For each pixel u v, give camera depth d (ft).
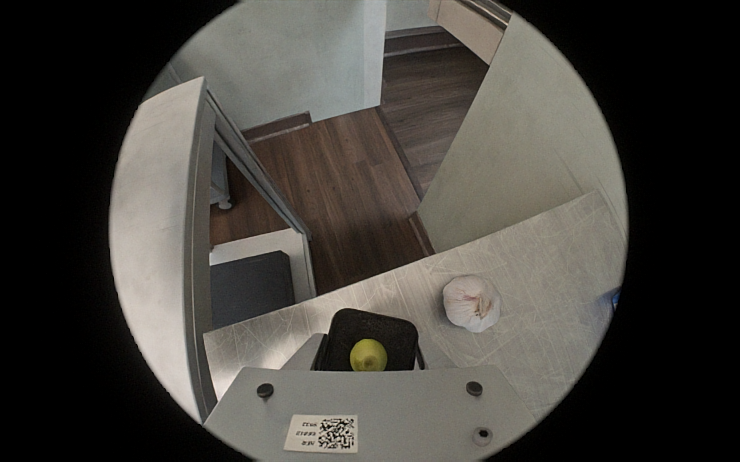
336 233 3.751
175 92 1.042
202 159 0.997
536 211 1.396
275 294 2.619
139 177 0.855
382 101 4.676
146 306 0.675
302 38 3.009
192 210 0.850
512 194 1.563
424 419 0.213
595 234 0.798
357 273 3.529
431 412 0.222
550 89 1.014
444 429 0.199
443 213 2.721
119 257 0.730
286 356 0.652
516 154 1.410
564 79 0.908
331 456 0.174
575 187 1.078
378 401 0.239
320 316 0.694
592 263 0.757
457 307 0.603
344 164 4.219
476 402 0.229
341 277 3.505
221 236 3.706
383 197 3.992
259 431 0.193
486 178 1.785
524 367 0.641
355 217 3.854
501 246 0.778
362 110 4.695
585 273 0.744
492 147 1.603
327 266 3.561
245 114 3.822
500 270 0.749
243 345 0.658
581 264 0.756
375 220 3.840
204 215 0.940
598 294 0.715
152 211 0.799
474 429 0.195
